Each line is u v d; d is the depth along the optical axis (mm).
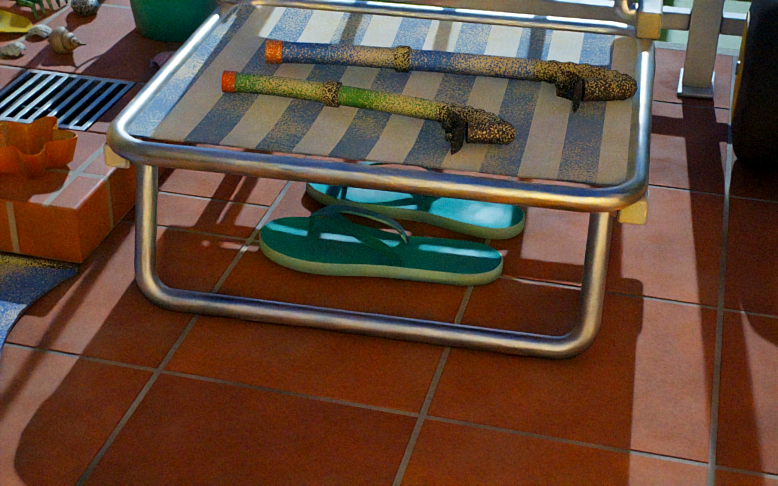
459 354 1203
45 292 1282
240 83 1273
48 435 1092
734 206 1462
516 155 1187
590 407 1135
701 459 1076
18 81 1580
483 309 1270
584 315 1173
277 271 1327
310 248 1342
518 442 1092
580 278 1323
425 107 1225
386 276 1315
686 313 1268
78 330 1229
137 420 1111
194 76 1330
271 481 1045
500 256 1330
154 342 1214
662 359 1200
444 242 1355
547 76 1308
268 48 1337
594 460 1073
